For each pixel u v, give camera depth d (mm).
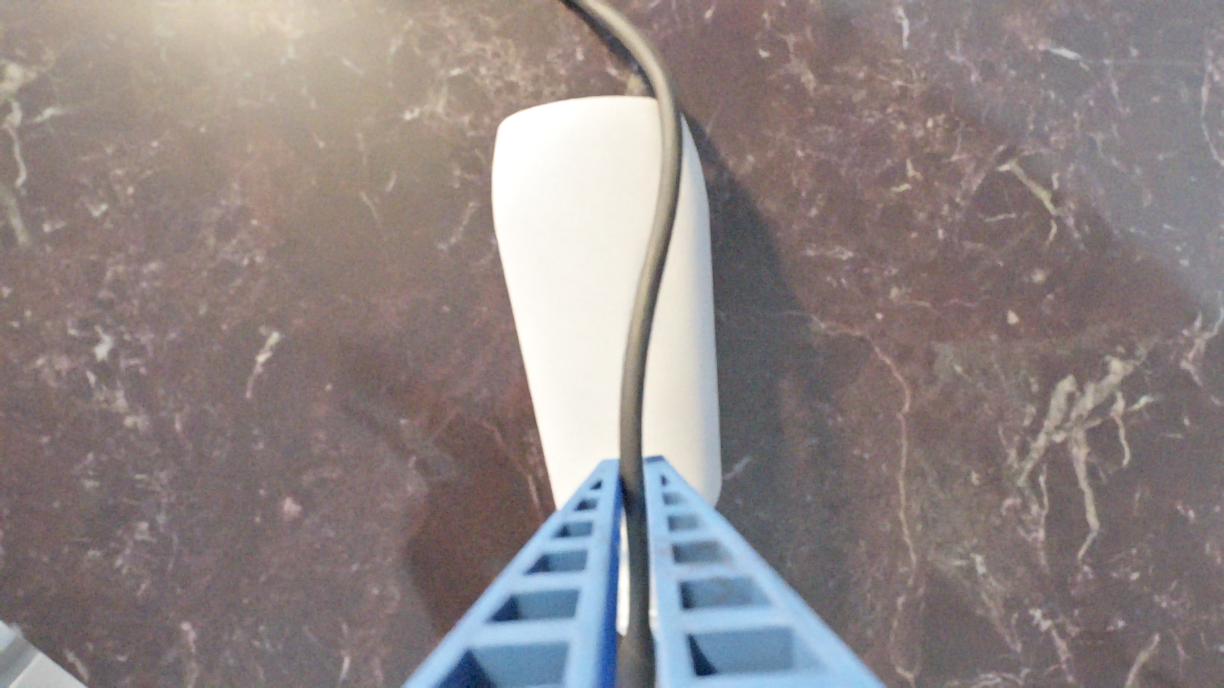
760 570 59
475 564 142
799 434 150
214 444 137
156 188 138
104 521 135
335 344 140
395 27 144
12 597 133
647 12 150
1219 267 162
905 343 153
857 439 151
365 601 139
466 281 144
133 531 135
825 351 151
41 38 137
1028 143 158
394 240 142
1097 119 160
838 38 154
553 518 79
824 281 152
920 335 153
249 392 138
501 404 143
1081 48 160
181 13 140
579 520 78
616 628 68
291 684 137
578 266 119
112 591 134
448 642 50
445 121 144
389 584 140
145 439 136
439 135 144
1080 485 156
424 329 142
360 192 142
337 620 139
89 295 136
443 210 144
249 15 141
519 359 144
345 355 141
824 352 151
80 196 136
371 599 139
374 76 143
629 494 102
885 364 152
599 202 119
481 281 144
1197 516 159
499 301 144
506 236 125
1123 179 160
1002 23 158
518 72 146
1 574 133
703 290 128
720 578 59
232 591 137
